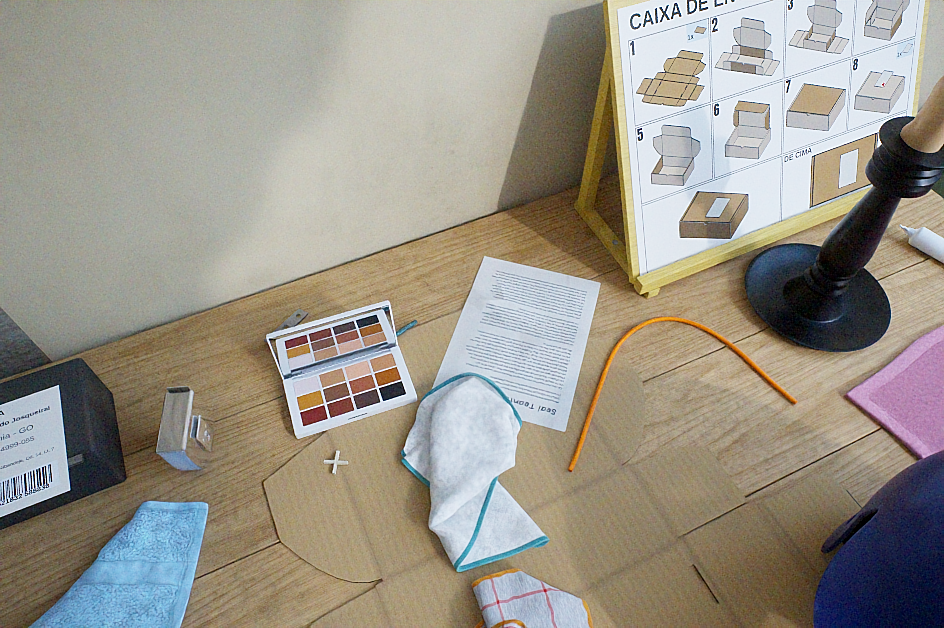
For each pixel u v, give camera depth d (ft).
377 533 2.021
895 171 1.985
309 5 1.882
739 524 2.042
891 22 2.567
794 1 2.364
